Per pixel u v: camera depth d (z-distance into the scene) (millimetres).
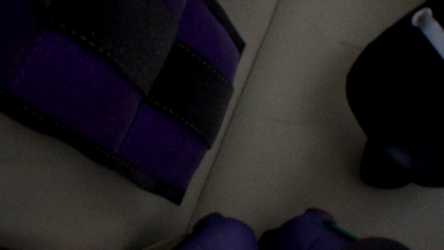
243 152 445
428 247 372
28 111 229
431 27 288
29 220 298
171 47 299
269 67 463
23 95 225
